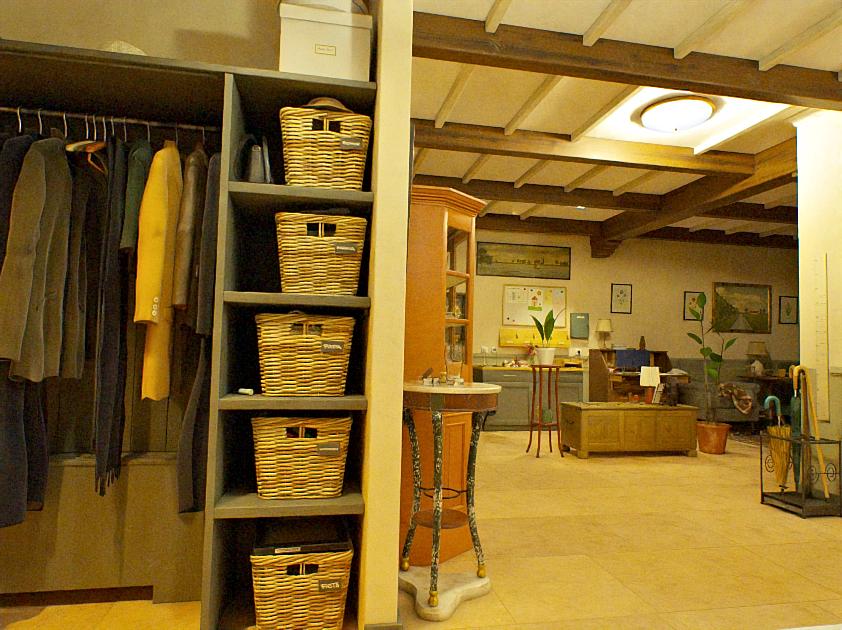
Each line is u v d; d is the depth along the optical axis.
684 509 3.532
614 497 3.782
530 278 7.337
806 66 3.247
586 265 7.505
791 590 2.351
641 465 4.875
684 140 4.420
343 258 1.929
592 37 2.902
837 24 2.737
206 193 1.891
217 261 1.798
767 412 7.352
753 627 2.023
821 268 3.702
